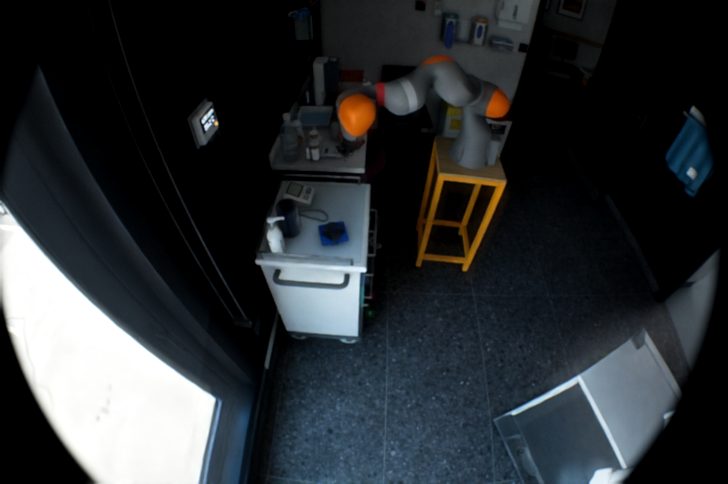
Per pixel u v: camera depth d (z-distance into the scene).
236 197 1.173
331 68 1.766
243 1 0.984
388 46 2.627
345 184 1.496
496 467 1.352
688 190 1.632
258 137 1.358
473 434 1.488
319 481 1.333
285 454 1.421
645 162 2.179
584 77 4.866
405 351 1.833
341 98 1.089
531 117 3.908
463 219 2.324
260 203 1.457
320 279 1.284
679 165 1.693
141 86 0.566
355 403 1.624
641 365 0.883
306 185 1.486
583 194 2.848
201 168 0.888
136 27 0.500
